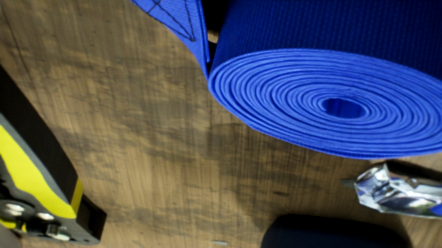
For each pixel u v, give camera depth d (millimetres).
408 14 300
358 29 297
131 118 442
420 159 424
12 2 366
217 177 487
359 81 309
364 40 296
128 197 539
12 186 507
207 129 437
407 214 458
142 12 355
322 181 467
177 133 447
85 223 557
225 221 545
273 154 448
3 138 448
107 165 501
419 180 432
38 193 510
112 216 575
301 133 351
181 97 412
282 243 505
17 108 435
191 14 320
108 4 354
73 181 515
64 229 559
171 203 535
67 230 560
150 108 428
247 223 541
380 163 435
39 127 459
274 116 343
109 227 595
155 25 361
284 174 468
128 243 618
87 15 364
